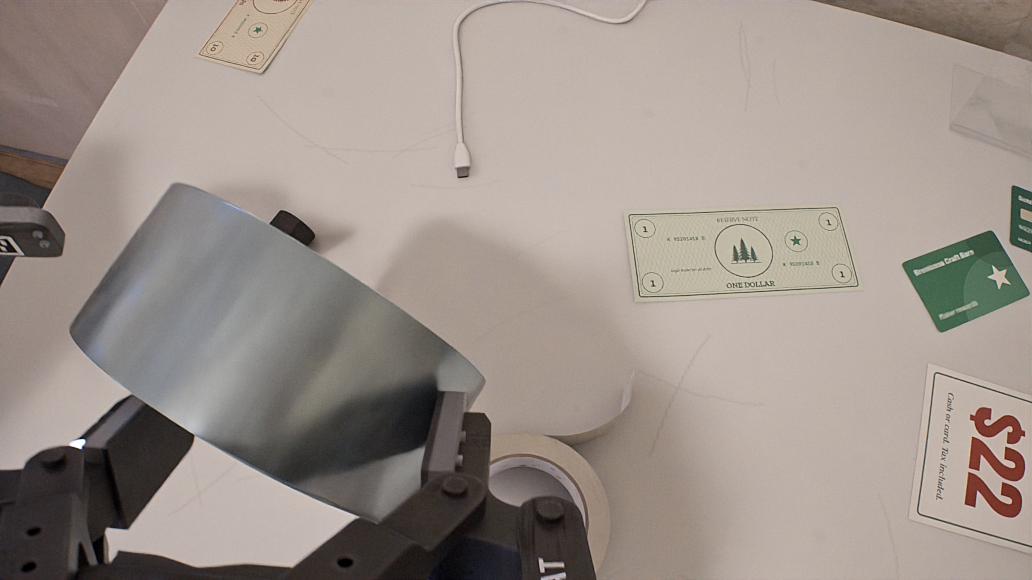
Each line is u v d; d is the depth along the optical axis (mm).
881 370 403
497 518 125
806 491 375
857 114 477
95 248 432
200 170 455
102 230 438
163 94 482
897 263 431
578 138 466
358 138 465
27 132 1232
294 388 143
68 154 1287
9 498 117
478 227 439
